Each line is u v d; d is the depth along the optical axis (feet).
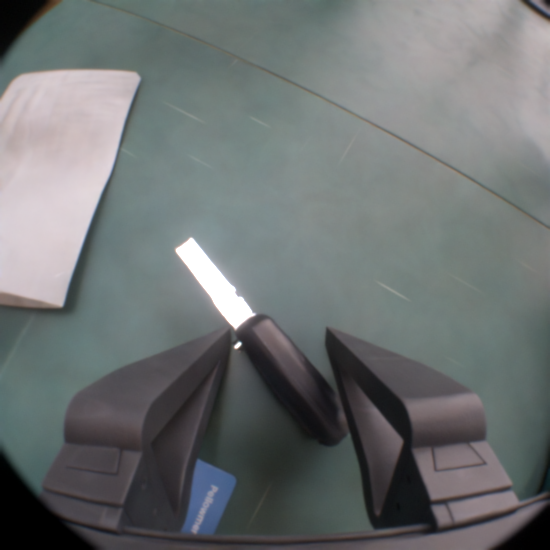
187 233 0.528
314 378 0.398
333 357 0.423
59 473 0.175
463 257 0.588
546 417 0.500
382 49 0.773
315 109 0.664
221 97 0.641
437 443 0.213
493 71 0.823
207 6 0.747
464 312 0.549
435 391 0.238
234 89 0.653
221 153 0.592
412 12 0.868
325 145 0.633
